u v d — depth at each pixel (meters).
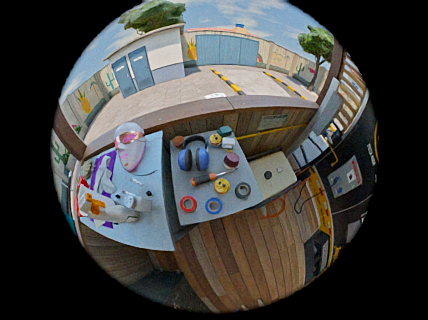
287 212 0.986
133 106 2.566
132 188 0.289
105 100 3.808
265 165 0.829
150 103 2.511
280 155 0.884
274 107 0.562
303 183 1.192
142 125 0.453
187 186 0.386
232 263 0.661
